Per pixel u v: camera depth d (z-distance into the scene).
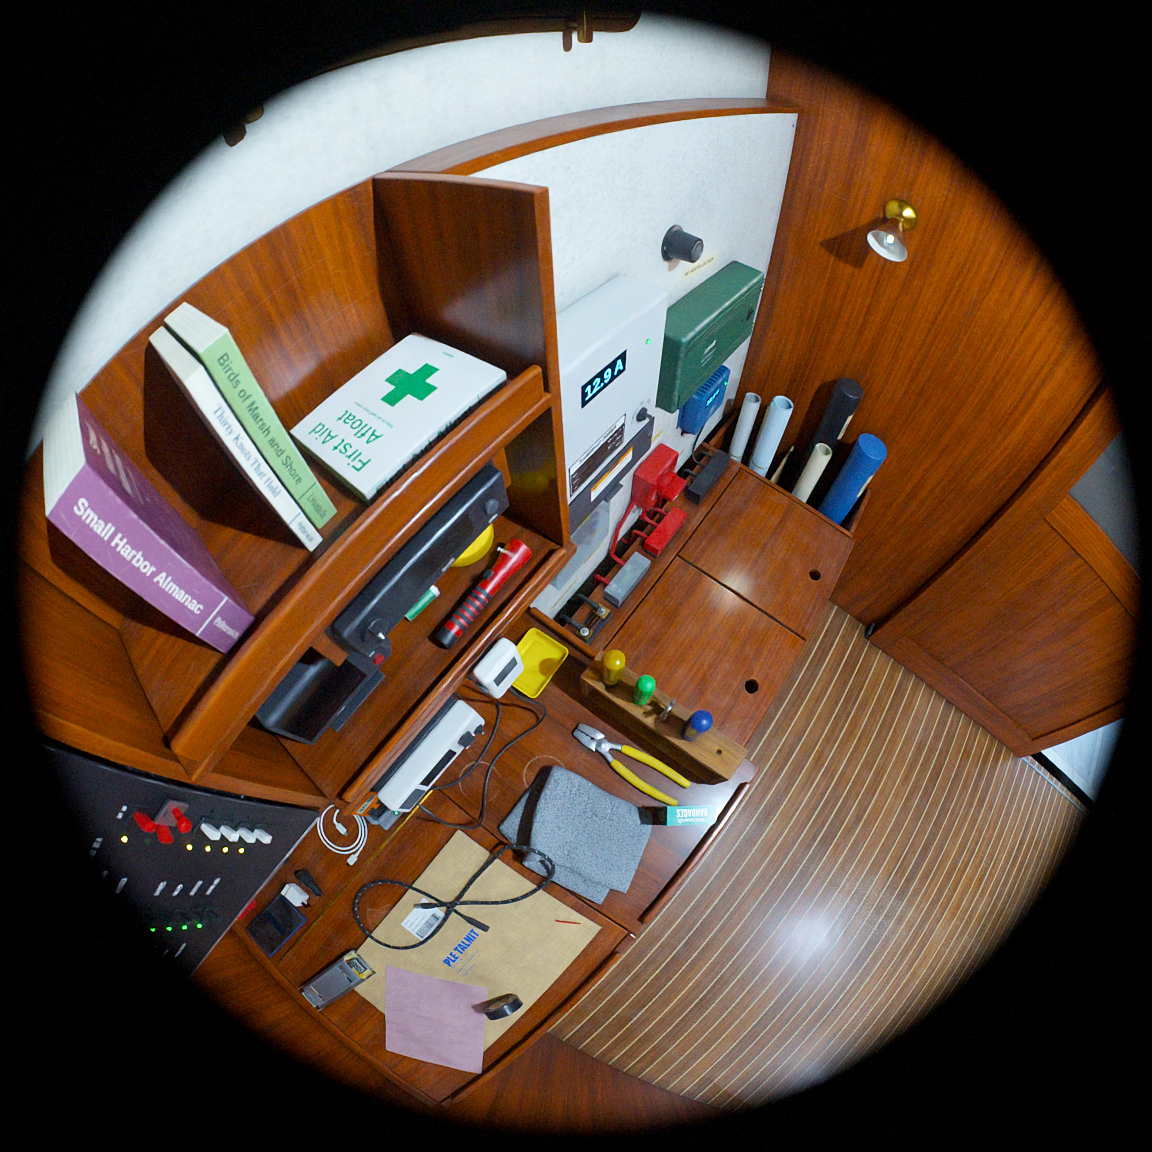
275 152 0.213
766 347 1.207
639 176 0.457
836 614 1.793
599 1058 1.066
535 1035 0.574
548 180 0.368
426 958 0.656
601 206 0.450
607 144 0.383
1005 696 1.331
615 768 0.815
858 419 1.170
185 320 0.209
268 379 0.345
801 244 0.896
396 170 0.294
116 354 0.206
